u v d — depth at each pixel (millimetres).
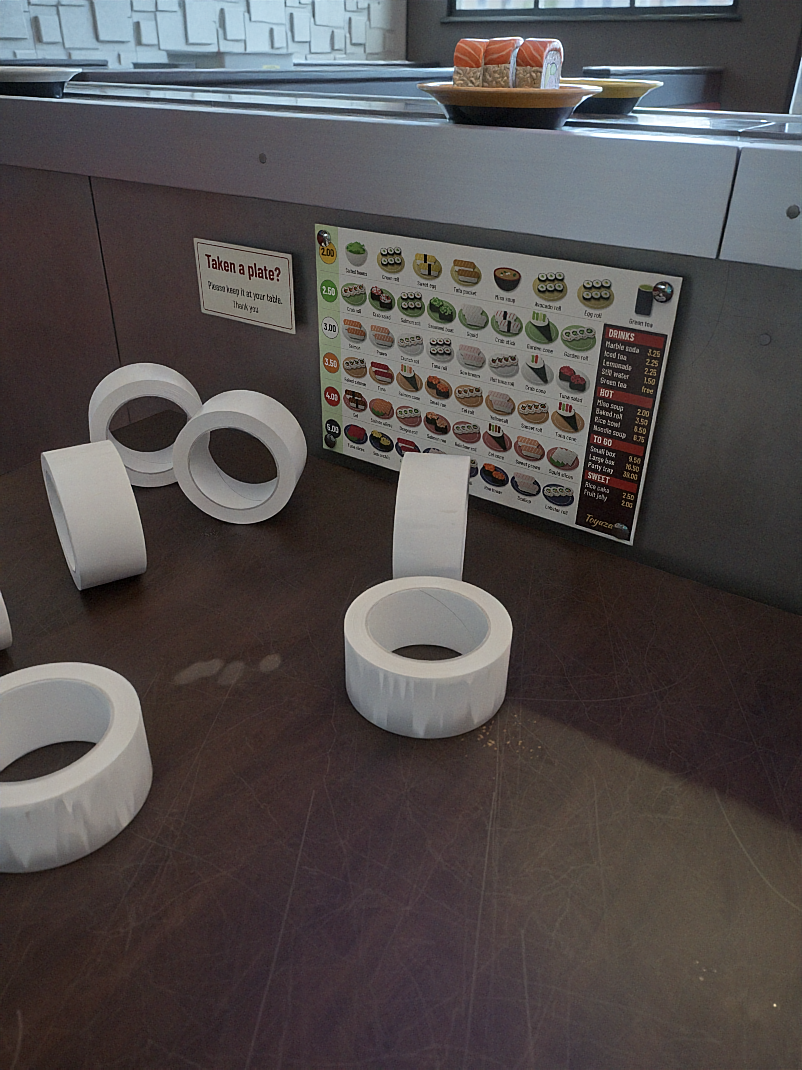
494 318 657
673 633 589
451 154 622
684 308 582
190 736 494
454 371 700
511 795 458
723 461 613
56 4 3223
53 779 400
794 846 431
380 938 383
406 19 4989
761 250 528
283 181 723
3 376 1163
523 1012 354
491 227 628
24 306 1059
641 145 543
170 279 878
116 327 967
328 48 4512
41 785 397
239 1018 350
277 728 501
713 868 418
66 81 998
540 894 404
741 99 4162
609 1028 349
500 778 468
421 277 680
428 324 695
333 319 753
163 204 837
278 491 695
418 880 410
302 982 364
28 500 749
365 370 756
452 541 560
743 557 635
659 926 390
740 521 625
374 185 672
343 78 1870
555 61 647
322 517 729
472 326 671
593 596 628
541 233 607
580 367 632
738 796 459
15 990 359
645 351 597
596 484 666
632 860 422
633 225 567
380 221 697
